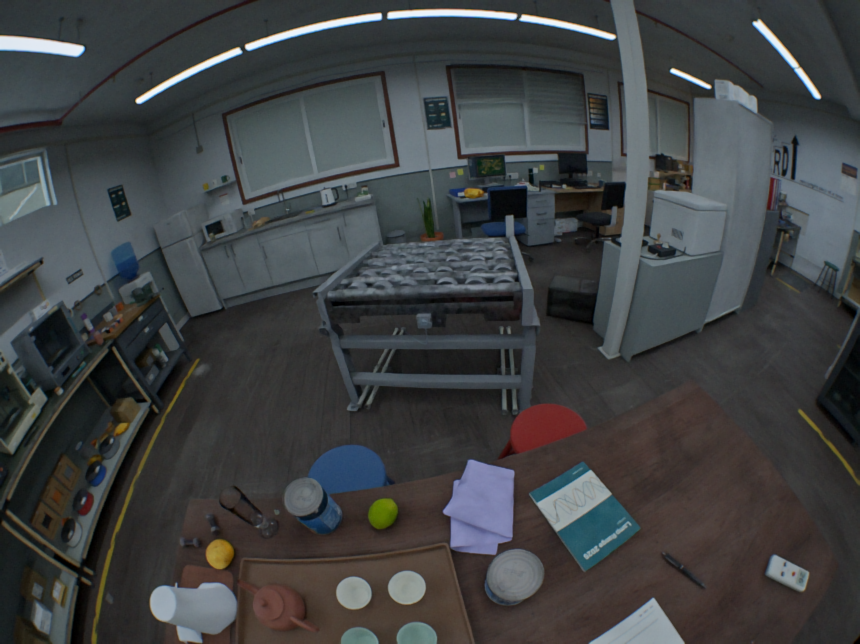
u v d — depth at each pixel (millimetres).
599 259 3253
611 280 1811
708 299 1675
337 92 2937
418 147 3467
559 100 3354
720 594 207
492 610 349
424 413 1716
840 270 1439
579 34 2287
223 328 3011
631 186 1296
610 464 555
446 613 353
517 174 3819
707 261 1479
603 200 2993
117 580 612
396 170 3575
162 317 2150
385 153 3460
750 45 920
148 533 955
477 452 1437
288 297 3449
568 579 368
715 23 939
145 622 481
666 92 3278
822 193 1465
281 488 1331
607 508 463
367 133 3286
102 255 1897
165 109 2282
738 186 1231
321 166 3387
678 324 1714
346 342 1584
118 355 1516
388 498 552
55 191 1144
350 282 1532
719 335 1762
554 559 410
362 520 538
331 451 1032
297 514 454
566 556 409
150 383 1952
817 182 1494
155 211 2818
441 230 4096
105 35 518
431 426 1626
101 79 903
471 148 3619
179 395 2048
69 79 589
